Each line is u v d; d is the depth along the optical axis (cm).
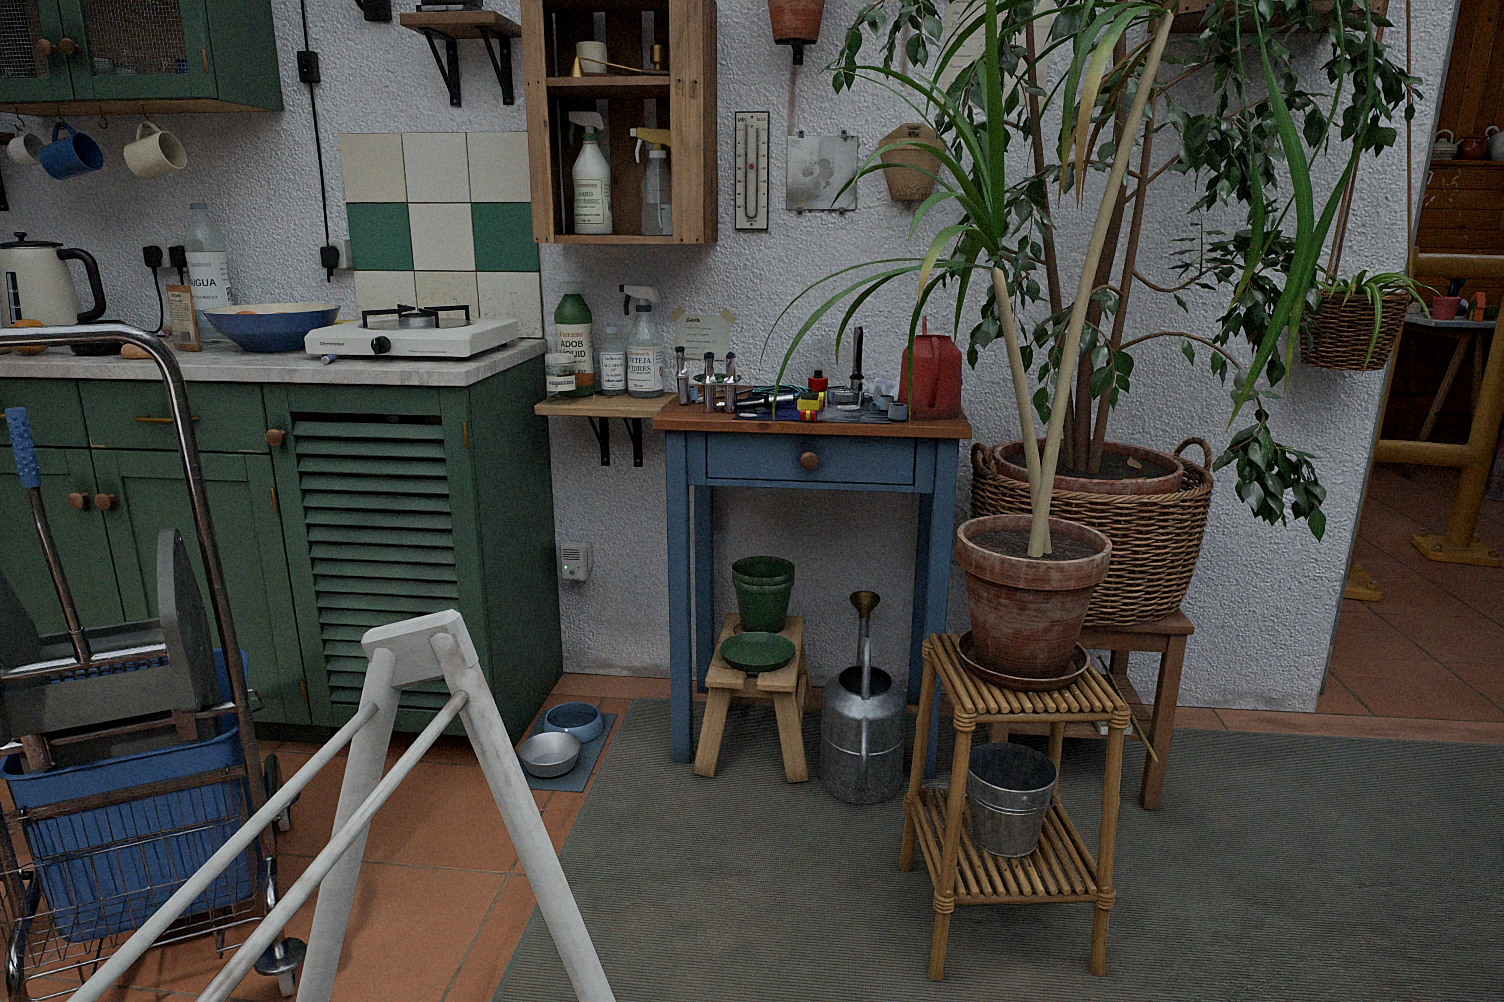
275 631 193.7
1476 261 303.8
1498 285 463.1
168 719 129.1
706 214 189.4
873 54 192.6
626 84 178.2
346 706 197.3
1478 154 448.8
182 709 120.3
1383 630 270.1
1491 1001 139.2
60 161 195.0
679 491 183.5
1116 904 160.2
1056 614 131.7
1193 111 189.3
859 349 190.0
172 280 223.1
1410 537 351.2
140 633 138.8
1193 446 208.9
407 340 180.6
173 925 154.1
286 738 208.9
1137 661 225.3
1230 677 223.9
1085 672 141.7
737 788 193.0
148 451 184.9
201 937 151.6
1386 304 177.8
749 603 204.8
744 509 224.7
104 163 216.5
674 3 172.8
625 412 199.7
